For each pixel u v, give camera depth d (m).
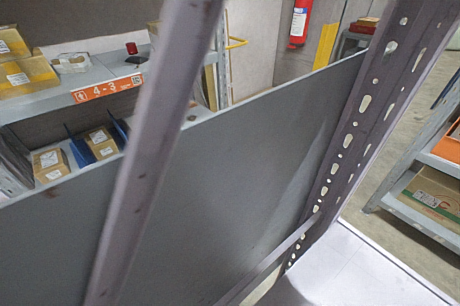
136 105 1.651
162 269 0.214
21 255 0.112
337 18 1.778
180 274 0.247
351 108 0.296
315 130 0.266
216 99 1.902
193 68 0.098
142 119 0.091
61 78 1.025
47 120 1.346
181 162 0.149
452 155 1.128
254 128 0.182
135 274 0.189
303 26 1.796
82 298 0.161
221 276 0.349
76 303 0.160
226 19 1.635
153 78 0.085
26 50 0.839
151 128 0.105
